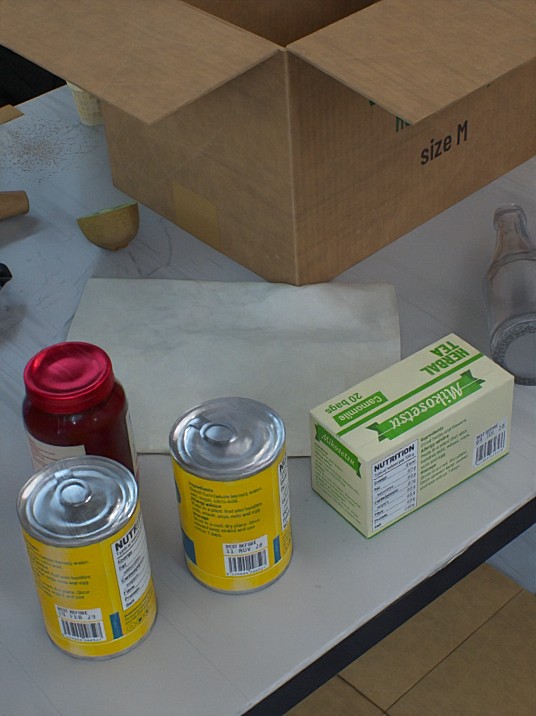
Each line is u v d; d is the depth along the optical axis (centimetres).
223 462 81.9
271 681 82.0
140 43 100.2
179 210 119.5
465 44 97.4
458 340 94.8
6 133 136.0
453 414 89.2
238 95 104.2
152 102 93.8
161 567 89.7
